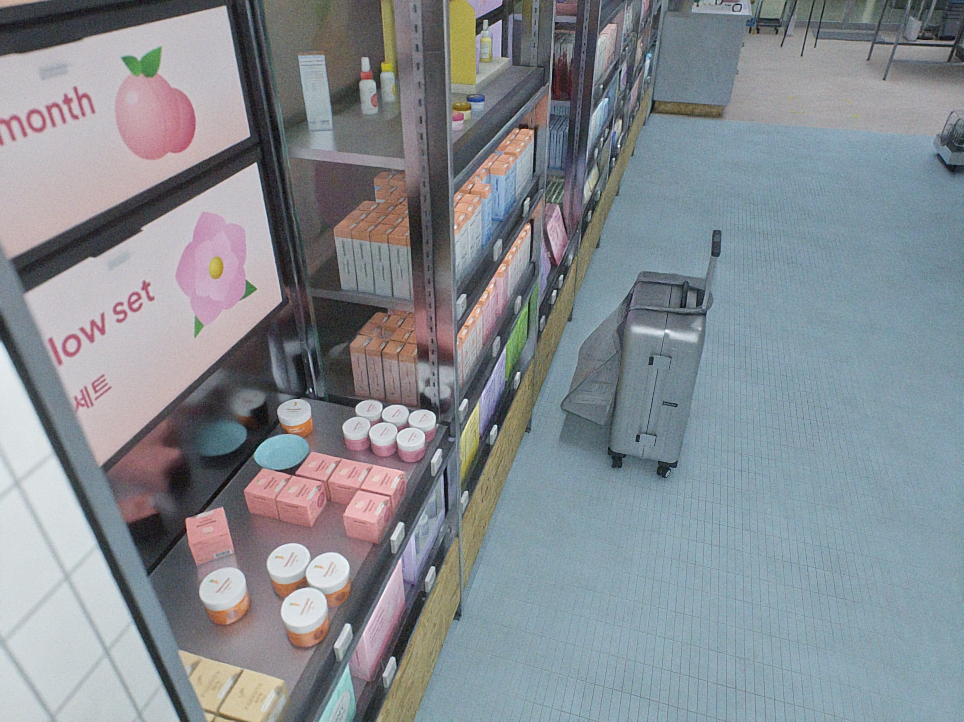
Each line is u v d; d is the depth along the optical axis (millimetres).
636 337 2256
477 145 1498
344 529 1382
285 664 1145
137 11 1005
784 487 2543
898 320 3523
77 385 1018
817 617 2095
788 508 2457
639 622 2074
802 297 3714
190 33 1120
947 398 2991
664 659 1977
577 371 2635
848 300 3690
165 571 1297
